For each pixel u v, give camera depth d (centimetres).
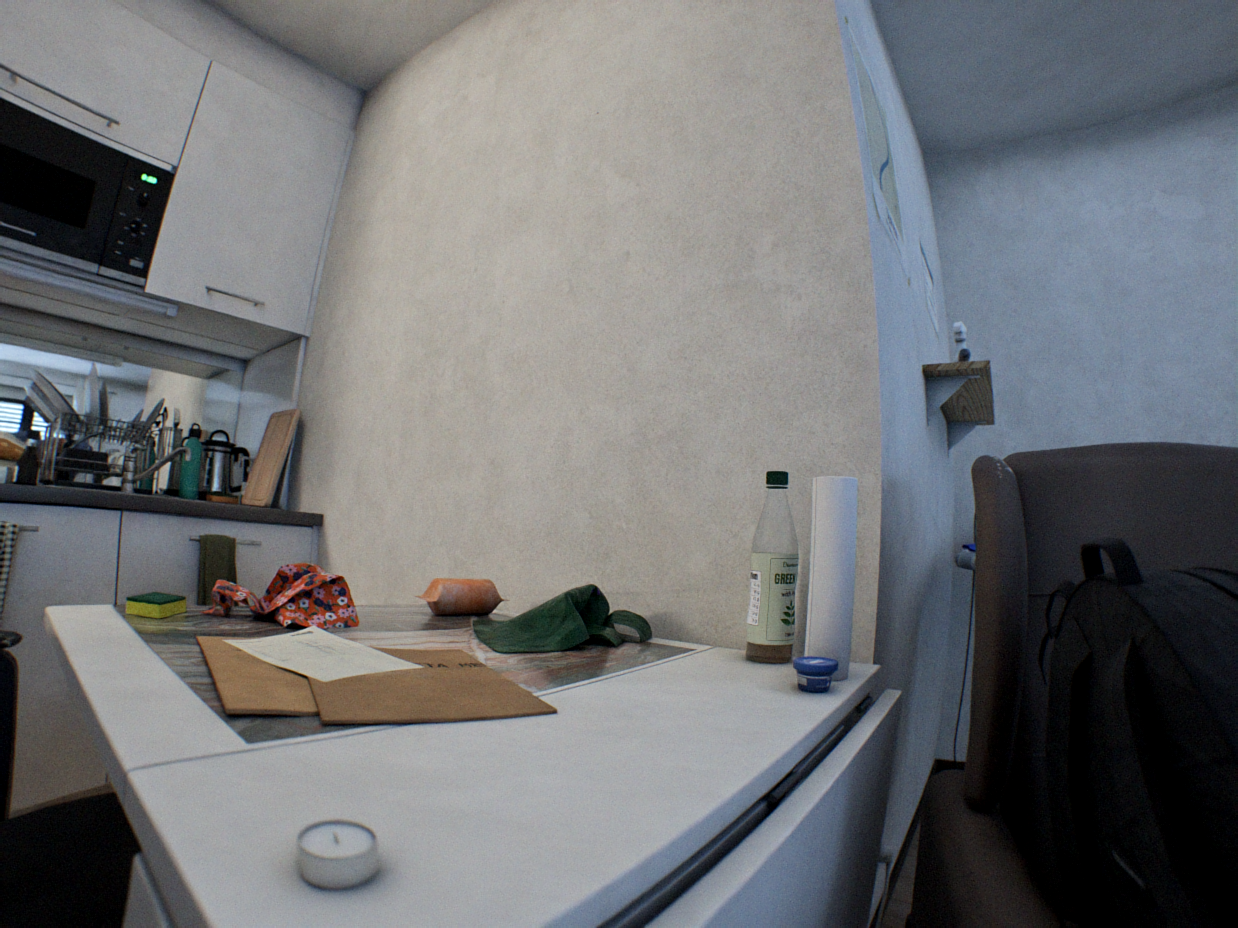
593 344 119.6
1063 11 146.1
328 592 85.0
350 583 160.8
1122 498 72.5
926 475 132.9
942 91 187.9
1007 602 61.5
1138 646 37.8
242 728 38.2
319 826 24.5
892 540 92.3
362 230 186.1
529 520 123.3
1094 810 45.2
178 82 149.9
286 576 85.9
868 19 139.8
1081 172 190.1
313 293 197.5
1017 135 202.6
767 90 103.1
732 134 106.7
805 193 96.6
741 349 100.6
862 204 90.3
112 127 136.5
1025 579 65.4
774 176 100.5
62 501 111.9
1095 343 184.2
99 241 135.1
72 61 129.7
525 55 149.8
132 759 29.6
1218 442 158.0
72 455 152.3
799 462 92.3
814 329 93.3
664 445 107.0
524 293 133.4
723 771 40.6
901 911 114.3
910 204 149.8
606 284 119.8
